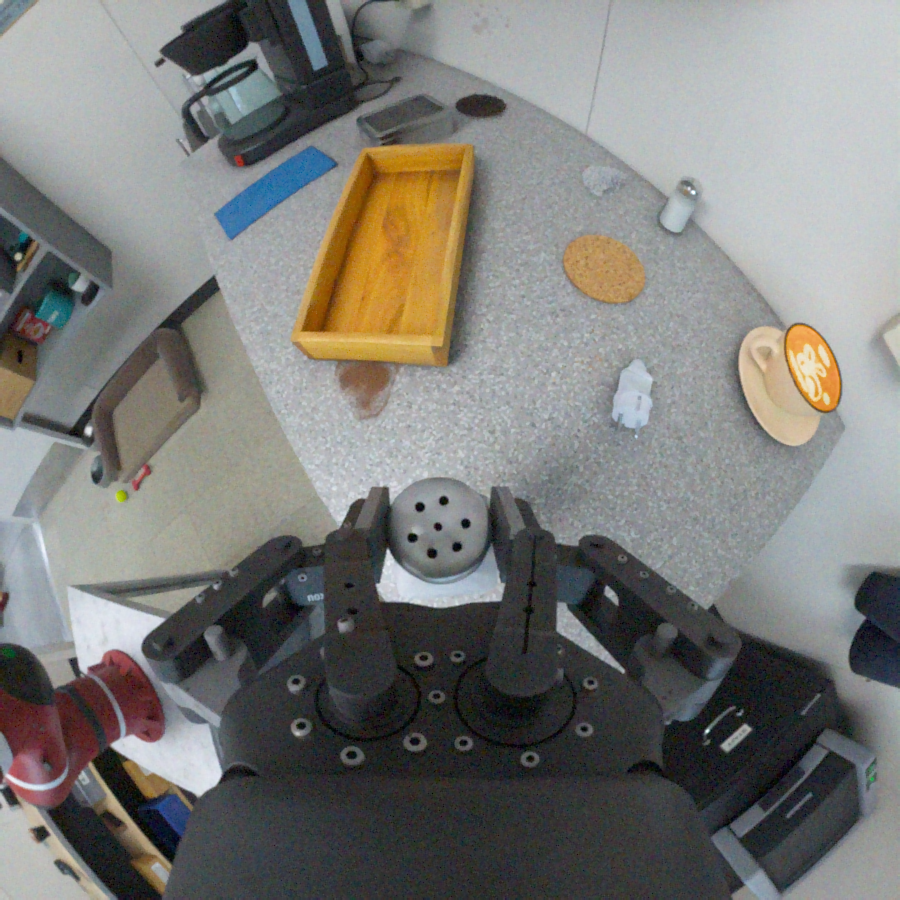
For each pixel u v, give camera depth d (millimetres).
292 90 425
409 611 81
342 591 77
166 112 643
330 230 360
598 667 62
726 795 383
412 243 394
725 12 106
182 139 740
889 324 180
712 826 365
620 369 358
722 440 335
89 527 1371
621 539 328
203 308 1517
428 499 139
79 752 238
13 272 554
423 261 387
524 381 364
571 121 433
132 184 783
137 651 470
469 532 133
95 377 1318
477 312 382
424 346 326
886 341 184
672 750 620
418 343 323
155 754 425
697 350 355
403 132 406
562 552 110
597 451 345
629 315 368
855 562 362
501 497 139
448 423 362
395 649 69
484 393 365
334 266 381
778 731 422
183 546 1304
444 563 129
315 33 301
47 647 1041
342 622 64
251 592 81
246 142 446
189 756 424
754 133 212
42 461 1201
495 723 51
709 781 446
